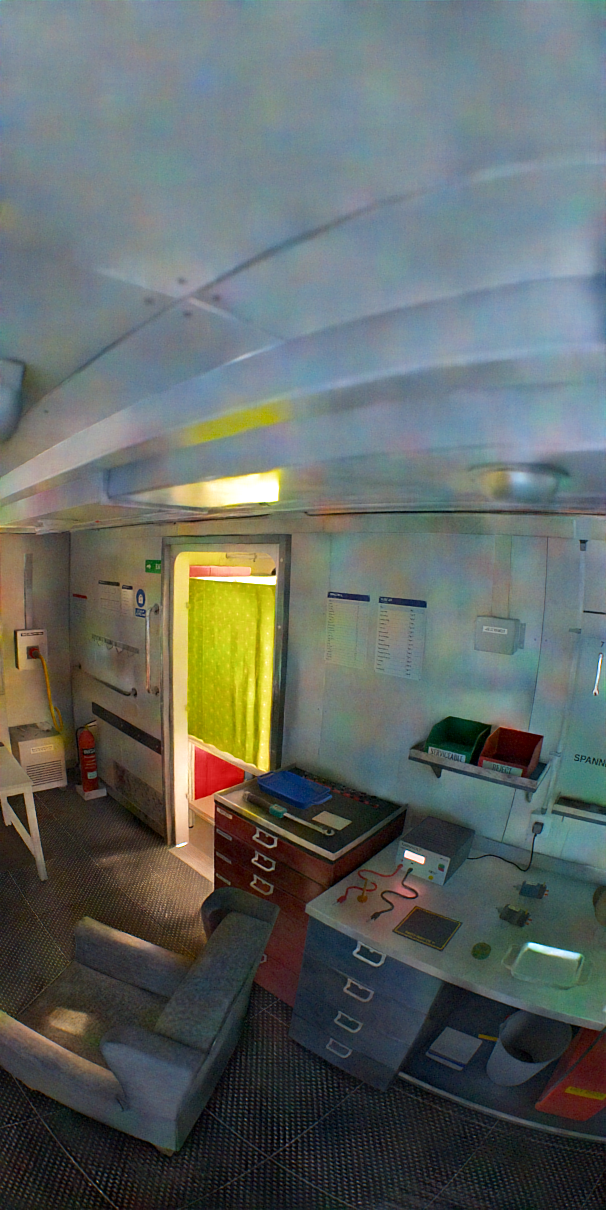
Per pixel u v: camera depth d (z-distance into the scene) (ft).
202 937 7.009
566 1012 2.112
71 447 2.811
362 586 6.292
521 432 1.384
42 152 0.516
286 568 7.132
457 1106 2.925
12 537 12.070
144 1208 1.614
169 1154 2.511
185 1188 2.014
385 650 6.055
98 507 4.117
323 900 4.314
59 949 6.219
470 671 5.186
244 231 0.855
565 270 0.750
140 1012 3.887
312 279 1.063
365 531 6.052
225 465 2.519
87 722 13.035
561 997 2.305
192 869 9.160
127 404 2.235
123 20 0.229
